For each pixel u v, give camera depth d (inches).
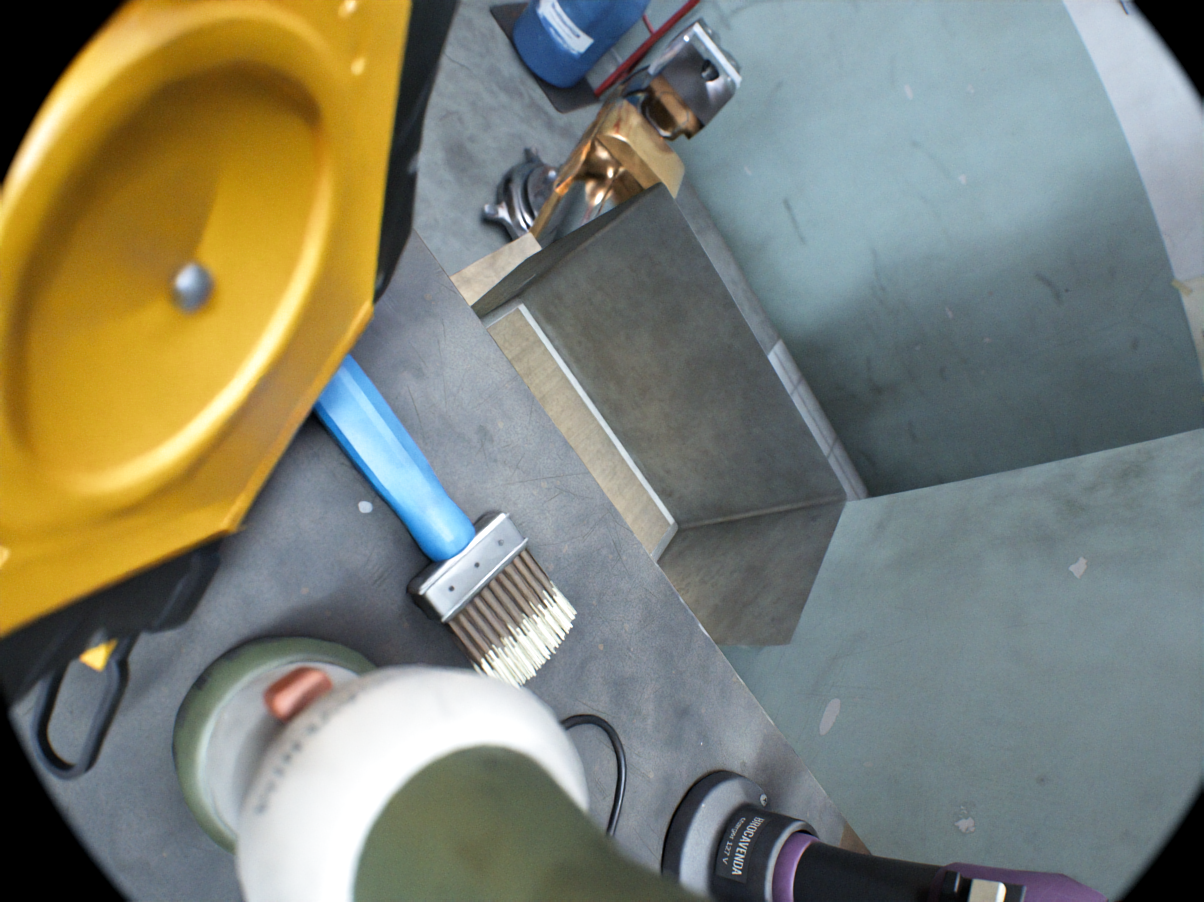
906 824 18.20
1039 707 18.63
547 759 4.10
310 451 9.37
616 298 30.07
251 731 5.39
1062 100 57.52
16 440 2.23
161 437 3.54
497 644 10.12
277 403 5.00
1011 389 79.27
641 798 12.11
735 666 30.02
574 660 11.84
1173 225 57.78
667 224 26.20
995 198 67.17
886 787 19.77
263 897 3.01
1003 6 55.27
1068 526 24.16
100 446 2.95
